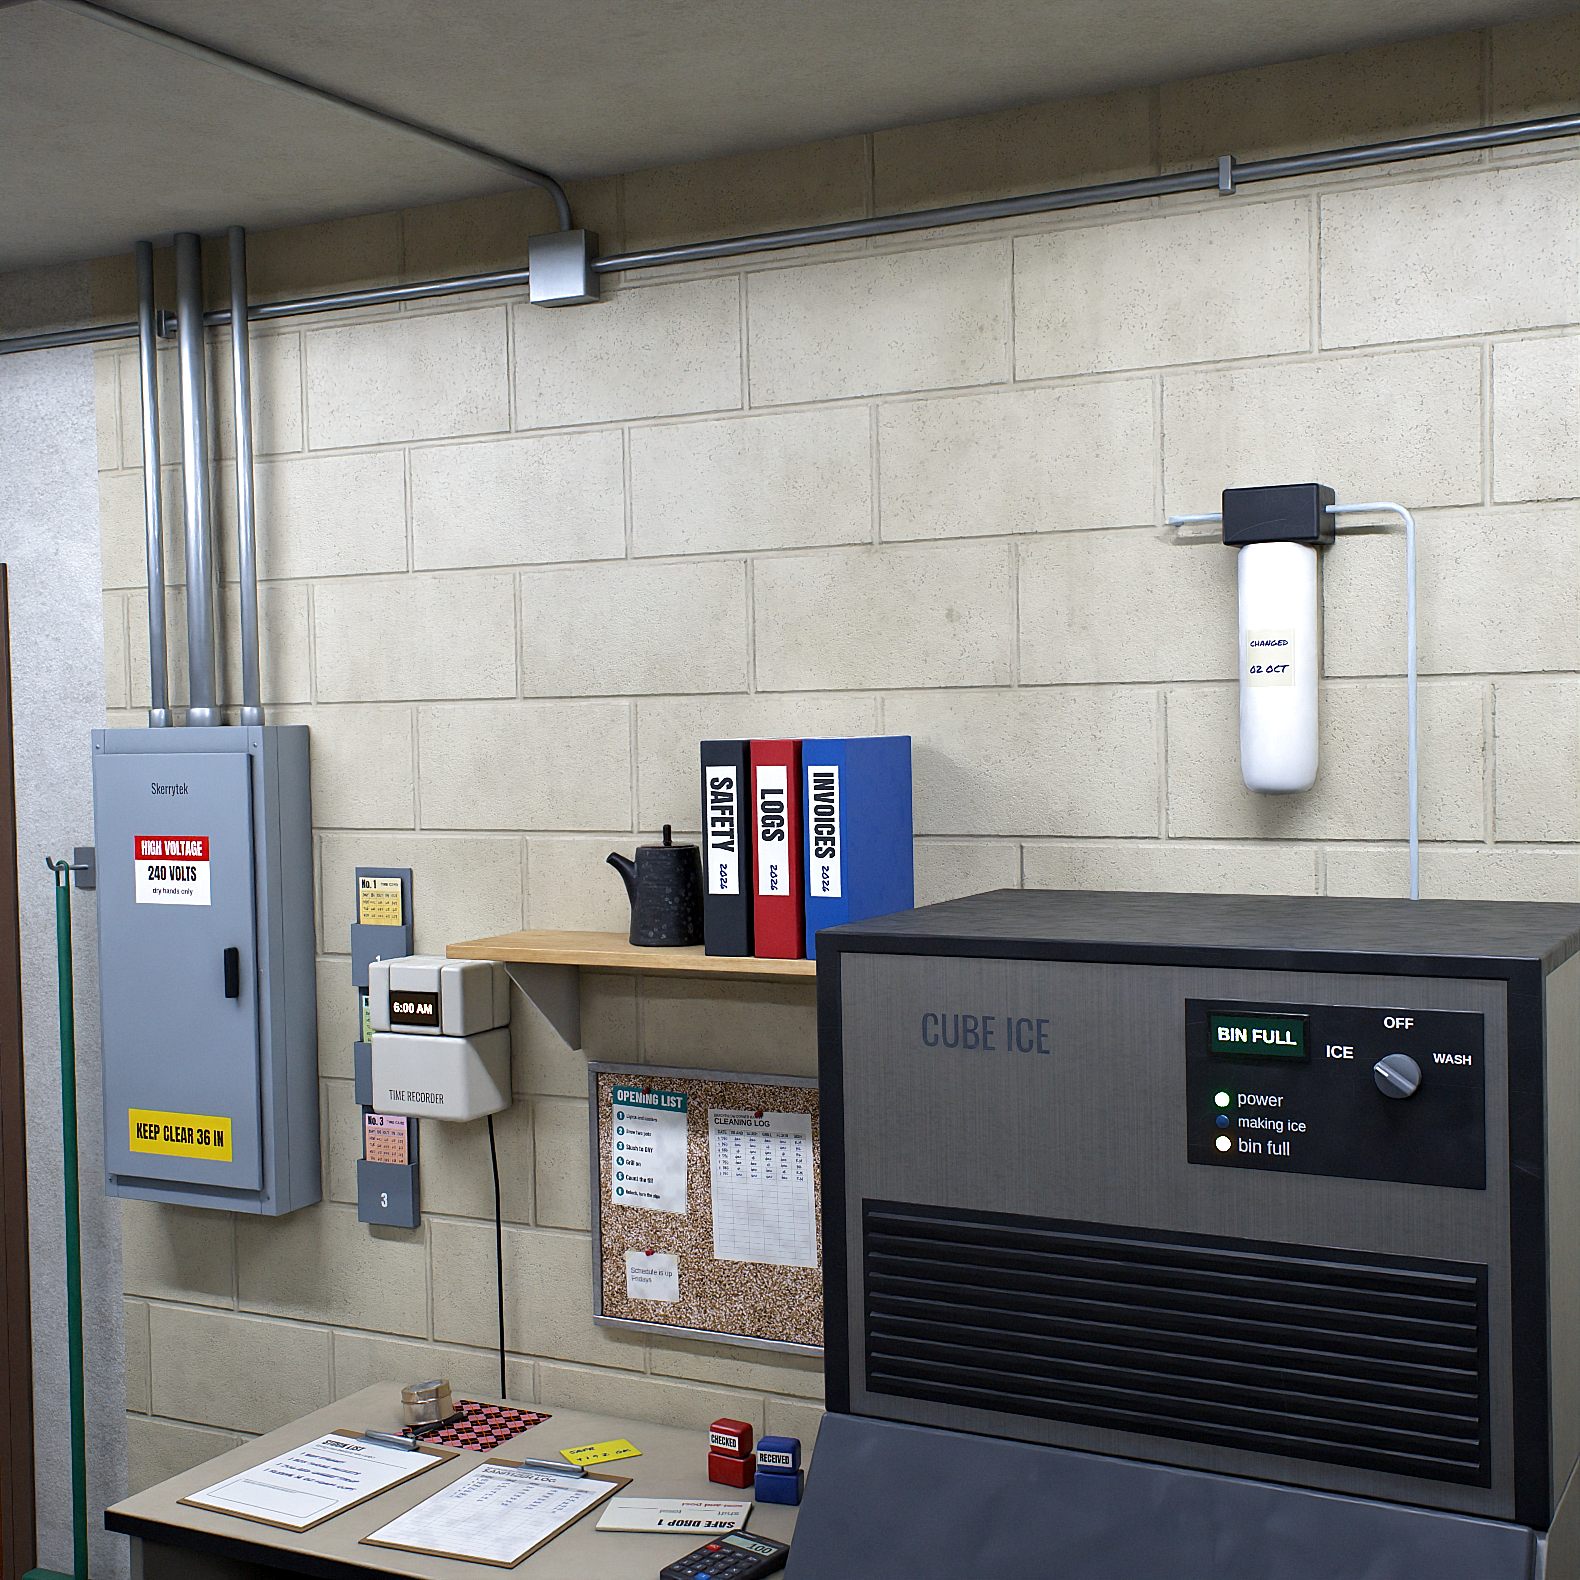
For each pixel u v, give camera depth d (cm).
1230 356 266.2
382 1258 337.4
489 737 323.3
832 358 292.8
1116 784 275.7
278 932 333.5
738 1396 306.9
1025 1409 222.4
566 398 314.0
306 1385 346.0
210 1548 275.8
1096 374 274.7
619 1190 313.5
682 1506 278.0
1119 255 272.6
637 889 294.6
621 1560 262.6
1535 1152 196.7
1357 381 258.9
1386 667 258.6
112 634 359.8
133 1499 287.4
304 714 340.5
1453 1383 201.4
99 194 315.0
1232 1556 205.2
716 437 302.1
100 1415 368.5
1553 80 247.0
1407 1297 202.6
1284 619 254.6
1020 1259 221.3
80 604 363.0
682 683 306.5
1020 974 220.9
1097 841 277.2
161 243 347.7
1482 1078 198.7
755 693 300.8
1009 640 282.0
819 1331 298.5
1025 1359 221.6
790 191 294.8
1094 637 276.3
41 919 370.6
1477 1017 198.7
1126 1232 216.3
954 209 280.9
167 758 338.0
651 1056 311.7
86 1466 370.6
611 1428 310.5
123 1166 346.2
